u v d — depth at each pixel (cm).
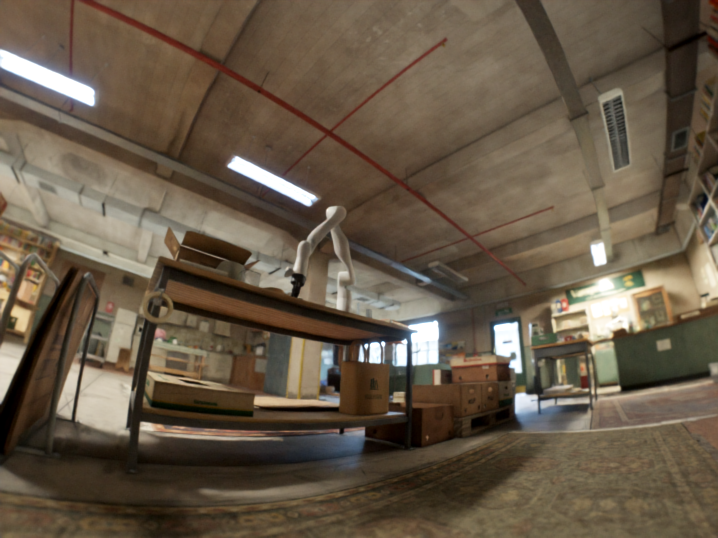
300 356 465.8
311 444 150.2
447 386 195.7
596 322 532.7
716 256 200.5
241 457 106.5
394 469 107.4
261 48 242.6
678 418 98.0
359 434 192.8
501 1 179.6
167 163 348.4
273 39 234.1
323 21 217.9
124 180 435.1
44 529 24.1
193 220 565.5
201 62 223.7
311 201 403.7
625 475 57.6
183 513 48.3
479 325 775.3
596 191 339.1
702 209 209.4
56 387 58.0
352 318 143.9
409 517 60.2
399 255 672.6
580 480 65.1
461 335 809.0
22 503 26.9
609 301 520.7
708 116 141.2
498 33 208.7
